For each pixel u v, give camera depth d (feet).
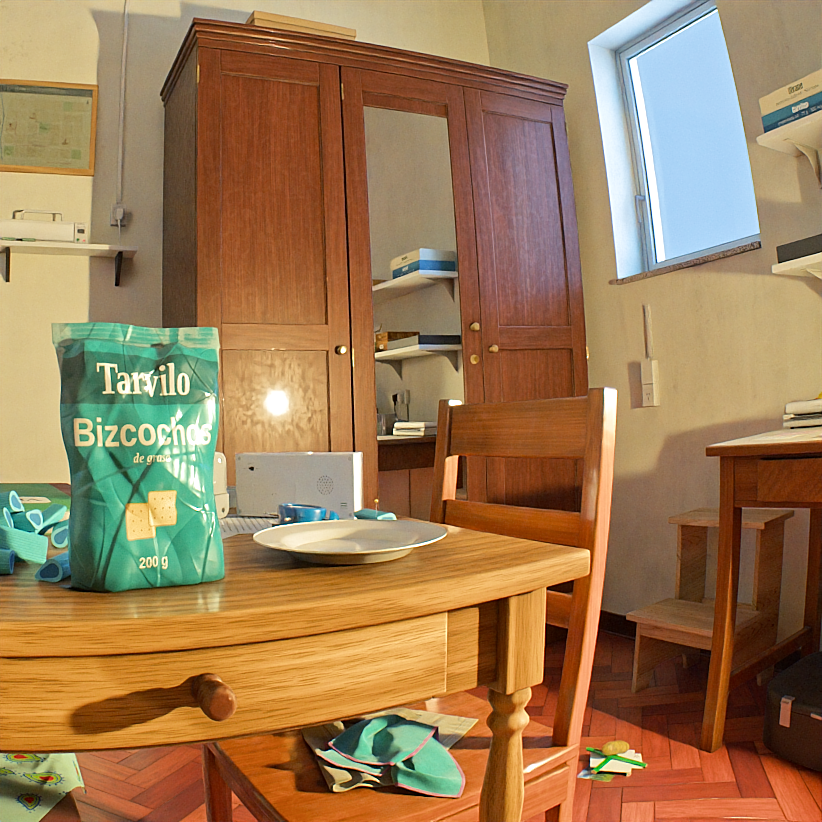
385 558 2.092
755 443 4.488
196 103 7.507
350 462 3.017
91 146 8.966
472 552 2.166
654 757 4.571
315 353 7.483
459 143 8.443
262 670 1.702
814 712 3.752
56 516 2.461
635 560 7.863
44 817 2.043
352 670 1.784
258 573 2.026
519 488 8.038
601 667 6.945
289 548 2.117
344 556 2.058
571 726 2.496
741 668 4.626
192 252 7.381
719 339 6.937
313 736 2.860
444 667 1.878
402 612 1.761
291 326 7.414
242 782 2.510
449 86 8.534
